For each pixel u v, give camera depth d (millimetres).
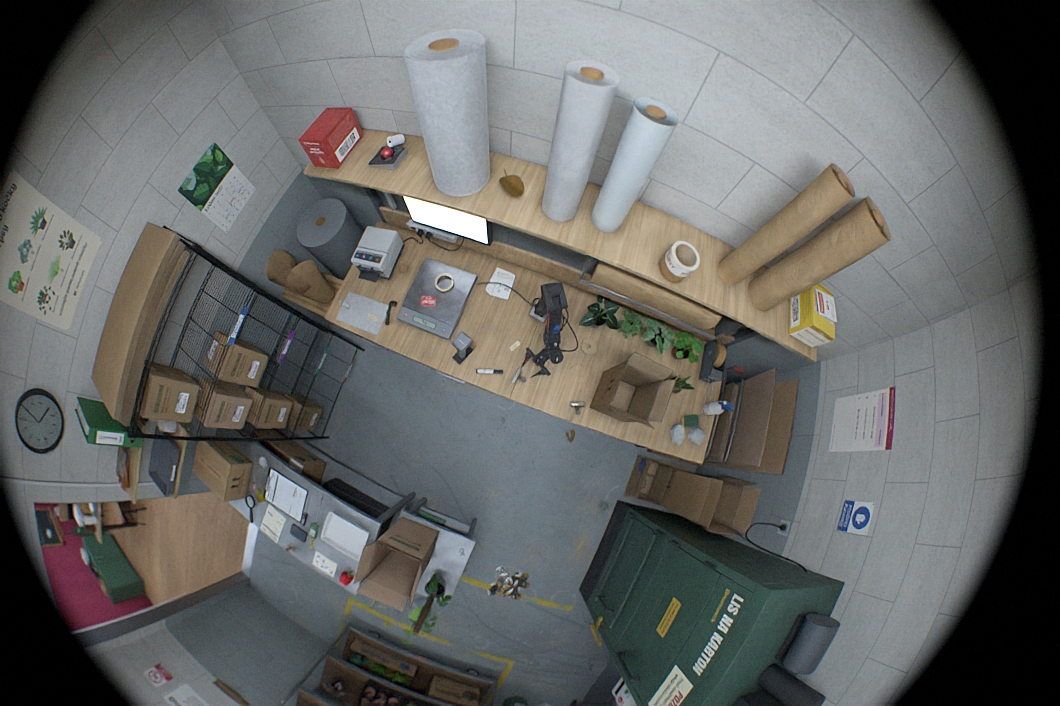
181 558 1710
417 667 1581
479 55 553
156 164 652
